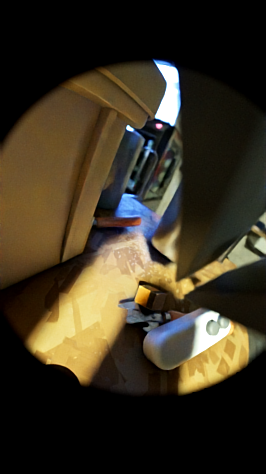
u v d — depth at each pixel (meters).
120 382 0.105
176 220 0.267
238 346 0.183
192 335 0.131
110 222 0.290
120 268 0.224
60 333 0.119
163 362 0.111
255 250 1.740
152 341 0.124
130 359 0.126
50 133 0.085
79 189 0.129
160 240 0.293
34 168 0.090
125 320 0.158
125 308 0.160
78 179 0.127
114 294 0.181
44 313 0.127
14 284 0.133
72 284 0.167
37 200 0.105
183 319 0.150
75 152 0.109
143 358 0.131
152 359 0.115
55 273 0.168
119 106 0.098
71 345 0.115
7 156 0.071
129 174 0.369
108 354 0.122
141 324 0.162
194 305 0.223
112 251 0.249
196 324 0.137
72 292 0.159
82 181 0.126
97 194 0.161
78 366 0.103
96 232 0.275
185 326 0.134
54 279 0.161
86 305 0.154
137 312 0.160
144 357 0.132
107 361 0.116
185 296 0.060
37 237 0.125
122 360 0.122
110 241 0.271
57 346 0.109
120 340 0.138
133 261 0.251
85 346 0.120
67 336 0.120
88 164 0.119
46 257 0.149
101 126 0.106
